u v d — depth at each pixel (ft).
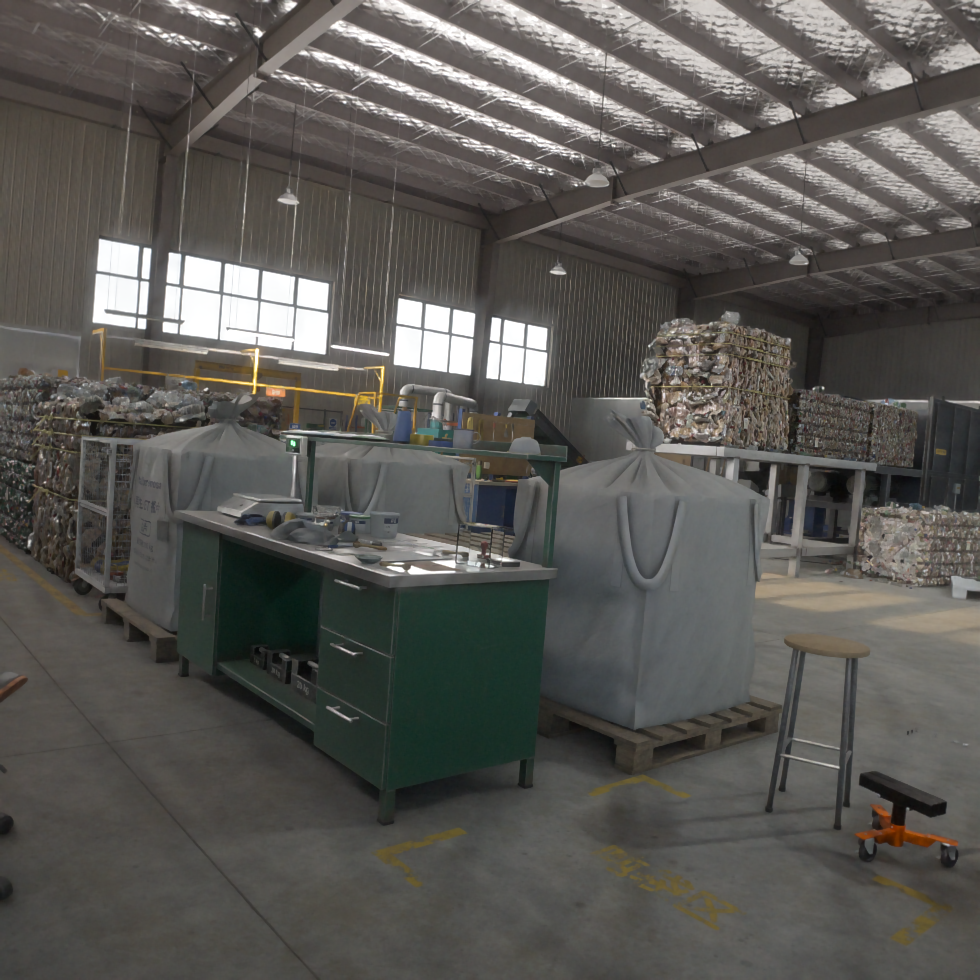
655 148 64.003
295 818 9.117
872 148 61.873
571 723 13.003
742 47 49.088
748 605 13.079
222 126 62.463
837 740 13.206
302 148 66.749
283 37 46.969
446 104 59.043
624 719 11.790
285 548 10.689
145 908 7.095
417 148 67.355
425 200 76.583
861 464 36.509
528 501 13.291
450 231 79.869
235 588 12.929
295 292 70.873
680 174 64.070
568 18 46.724
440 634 9.397
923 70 49.547
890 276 98.205
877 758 12.450
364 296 74.577
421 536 17.054
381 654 9.143
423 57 52.245
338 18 42.669
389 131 62.646
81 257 59.448
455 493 18.869
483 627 9.791
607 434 87.908
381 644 9.148
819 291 105.166
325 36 50.173
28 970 6.083
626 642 11.798
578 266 90.976
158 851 8.107
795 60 50.128
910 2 43.080
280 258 69.209
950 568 34.303
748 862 8.849
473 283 82.142
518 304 86.013
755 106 56.766
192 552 13.534
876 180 68.731
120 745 10.732
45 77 54.448
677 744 12.538
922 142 58.621
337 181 70.967
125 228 61.190
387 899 7.617
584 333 92.403
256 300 68.599
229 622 12.911
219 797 9.471
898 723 14.338
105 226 60.291
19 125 56.019
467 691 9.719
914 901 8.167
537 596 10.301
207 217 65.028
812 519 50.826
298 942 6.822
